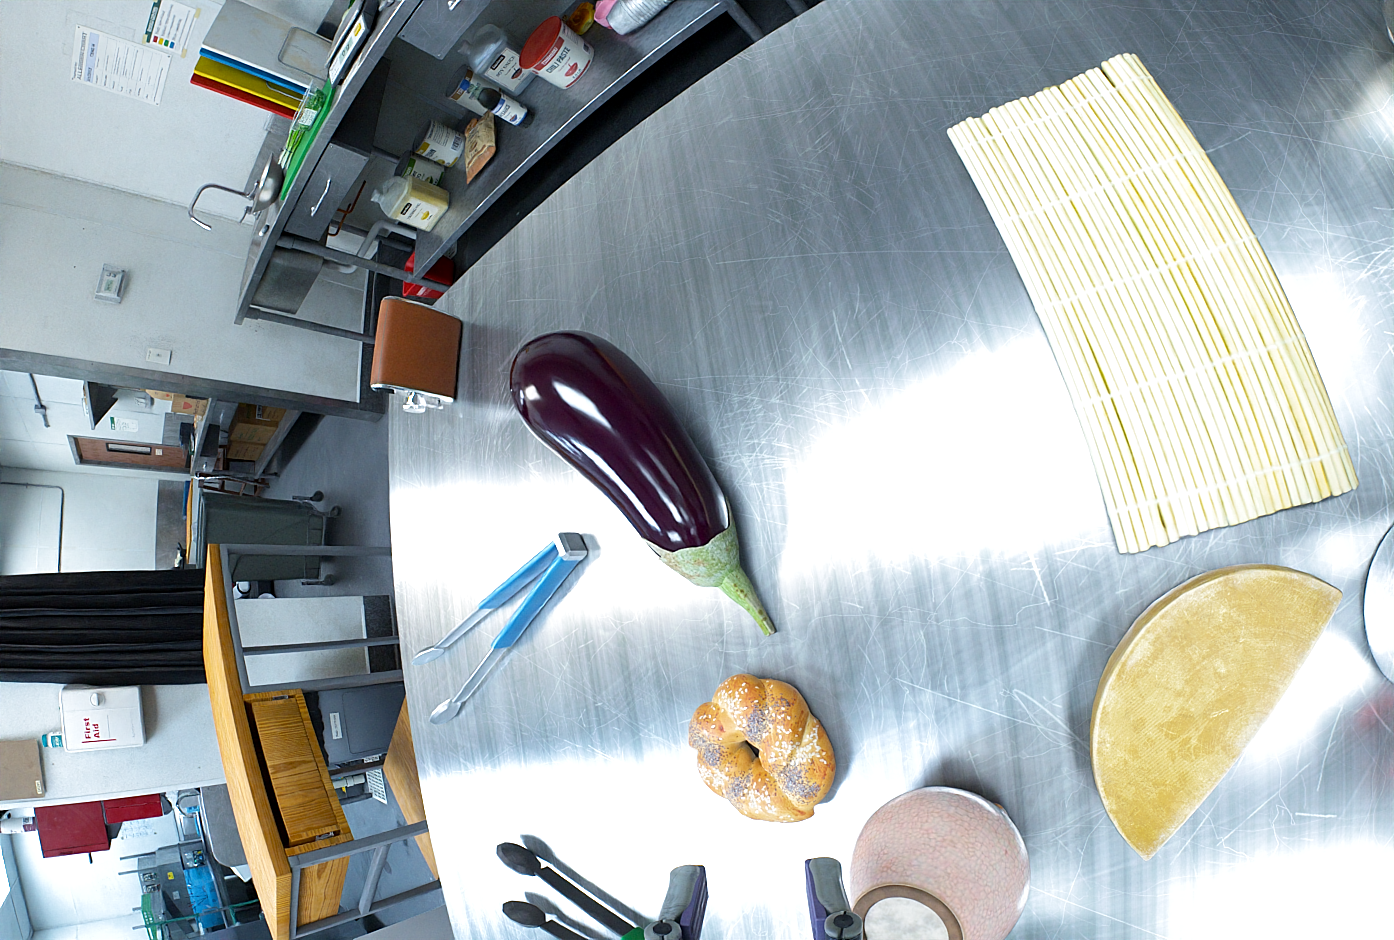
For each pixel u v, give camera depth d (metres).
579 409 0.304
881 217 0.294
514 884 0.470
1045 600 0.234
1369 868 0.120
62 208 1.456
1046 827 0.219
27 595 1.243
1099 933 0.193
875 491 0.290
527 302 0.498
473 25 1.658
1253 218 0.175
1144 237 0.203
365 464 2.933
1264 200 0.170
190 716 1.693
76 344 1.533
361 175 2.246
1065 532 0.231
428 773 0.579
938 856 0.188
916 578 0.273
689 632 0.358
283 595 4.213
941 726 0.258
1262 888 0.151
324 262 2.134
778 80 0.342
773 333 0.334
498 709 0.488
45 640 1.258
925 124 0.277
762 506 0.332
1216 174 0.179
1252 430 0.174
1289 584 0.150
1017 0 0.238
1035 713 0.231
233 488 5.024
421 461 0.610
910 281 0.283
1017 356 0.248
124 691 1.431
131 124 1.426
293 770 0.975
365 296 2.820
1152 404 0.201
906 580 0.276
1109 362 0.214
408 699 0.612
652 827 0.367
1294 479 0.160
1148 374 0.202
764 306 0.339
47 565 3.843
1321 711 0.150
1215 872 0.166
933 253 0.275
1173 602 0.180
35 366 1.395
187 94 1.444
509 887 0.476
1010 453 0.248
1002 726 0.240
